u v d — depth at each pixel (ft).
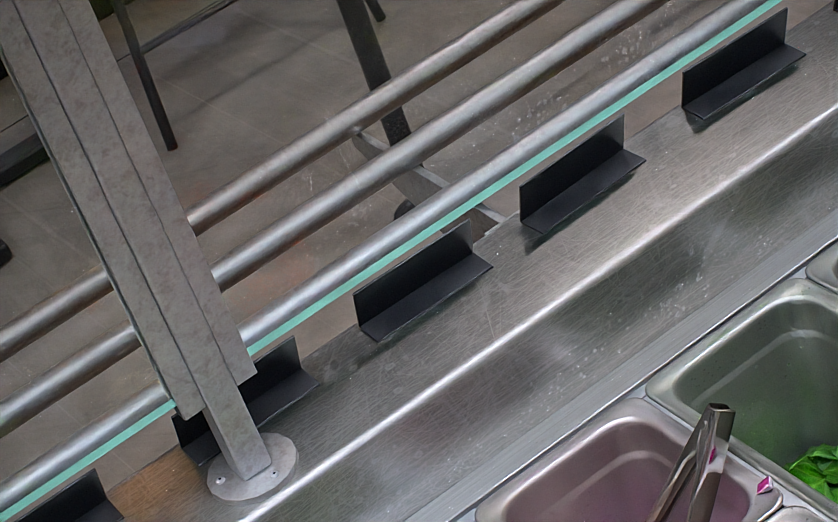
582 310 4.743
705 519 4.478
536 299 4.730
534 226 4.955
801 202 5.027
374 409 4.589
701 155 4.989
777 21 5.168
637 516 4.862
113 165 3.998
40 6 3.781
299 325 9.742
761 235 4.990
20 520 4.443
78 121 3.917
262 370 4.683
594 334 4.794
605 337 4.819
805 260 4.982
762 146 4.940
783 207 4.997
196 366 4.294
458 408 4.639
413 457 4.618
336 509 4.546
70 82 3.876
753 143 4.962
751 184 4.903
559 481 4.701
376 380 4.672
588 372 4.831
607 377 4.858
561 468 4.690
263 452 4.484
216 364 4.322
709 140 5.030
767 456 5.045
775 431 5.032
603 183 5.011
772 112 5.043
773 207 4.977
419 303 4.848
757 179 4.908
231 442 4.423
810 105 5.016
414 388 4.605
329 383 4.717
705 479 4.449
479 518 4.603
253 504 4.454
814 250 5.000
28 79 3.834
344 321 9.655
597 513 4.792
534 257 4.864
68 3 3.821
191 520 4.475
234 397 4.382
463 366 4.619
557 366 4.766
